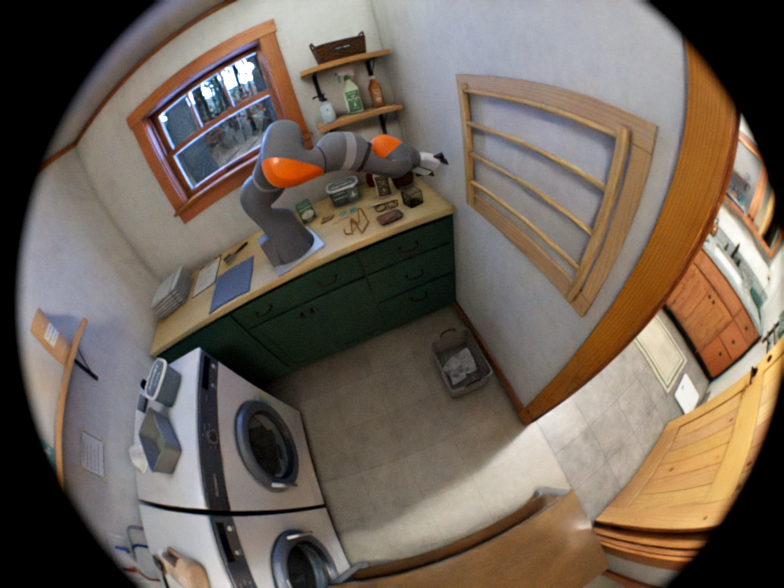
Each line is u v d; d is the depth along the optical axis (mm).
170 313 1174
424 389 1574
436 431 1391
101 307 635
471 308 1575
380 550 949
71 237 361
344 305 1418
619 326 451
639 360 1266
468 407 1444
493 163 682
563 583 363
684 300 1093
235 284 1144
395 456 1334
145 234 1009
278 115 1050
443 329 1819
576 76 261
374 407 1554
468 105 629
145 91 402
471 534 851
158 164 782
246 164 1095
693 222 177
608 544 448
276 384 1768
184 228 1172
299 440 1359
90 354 476
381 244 1205
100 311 622
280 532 664
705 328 864
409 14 516
